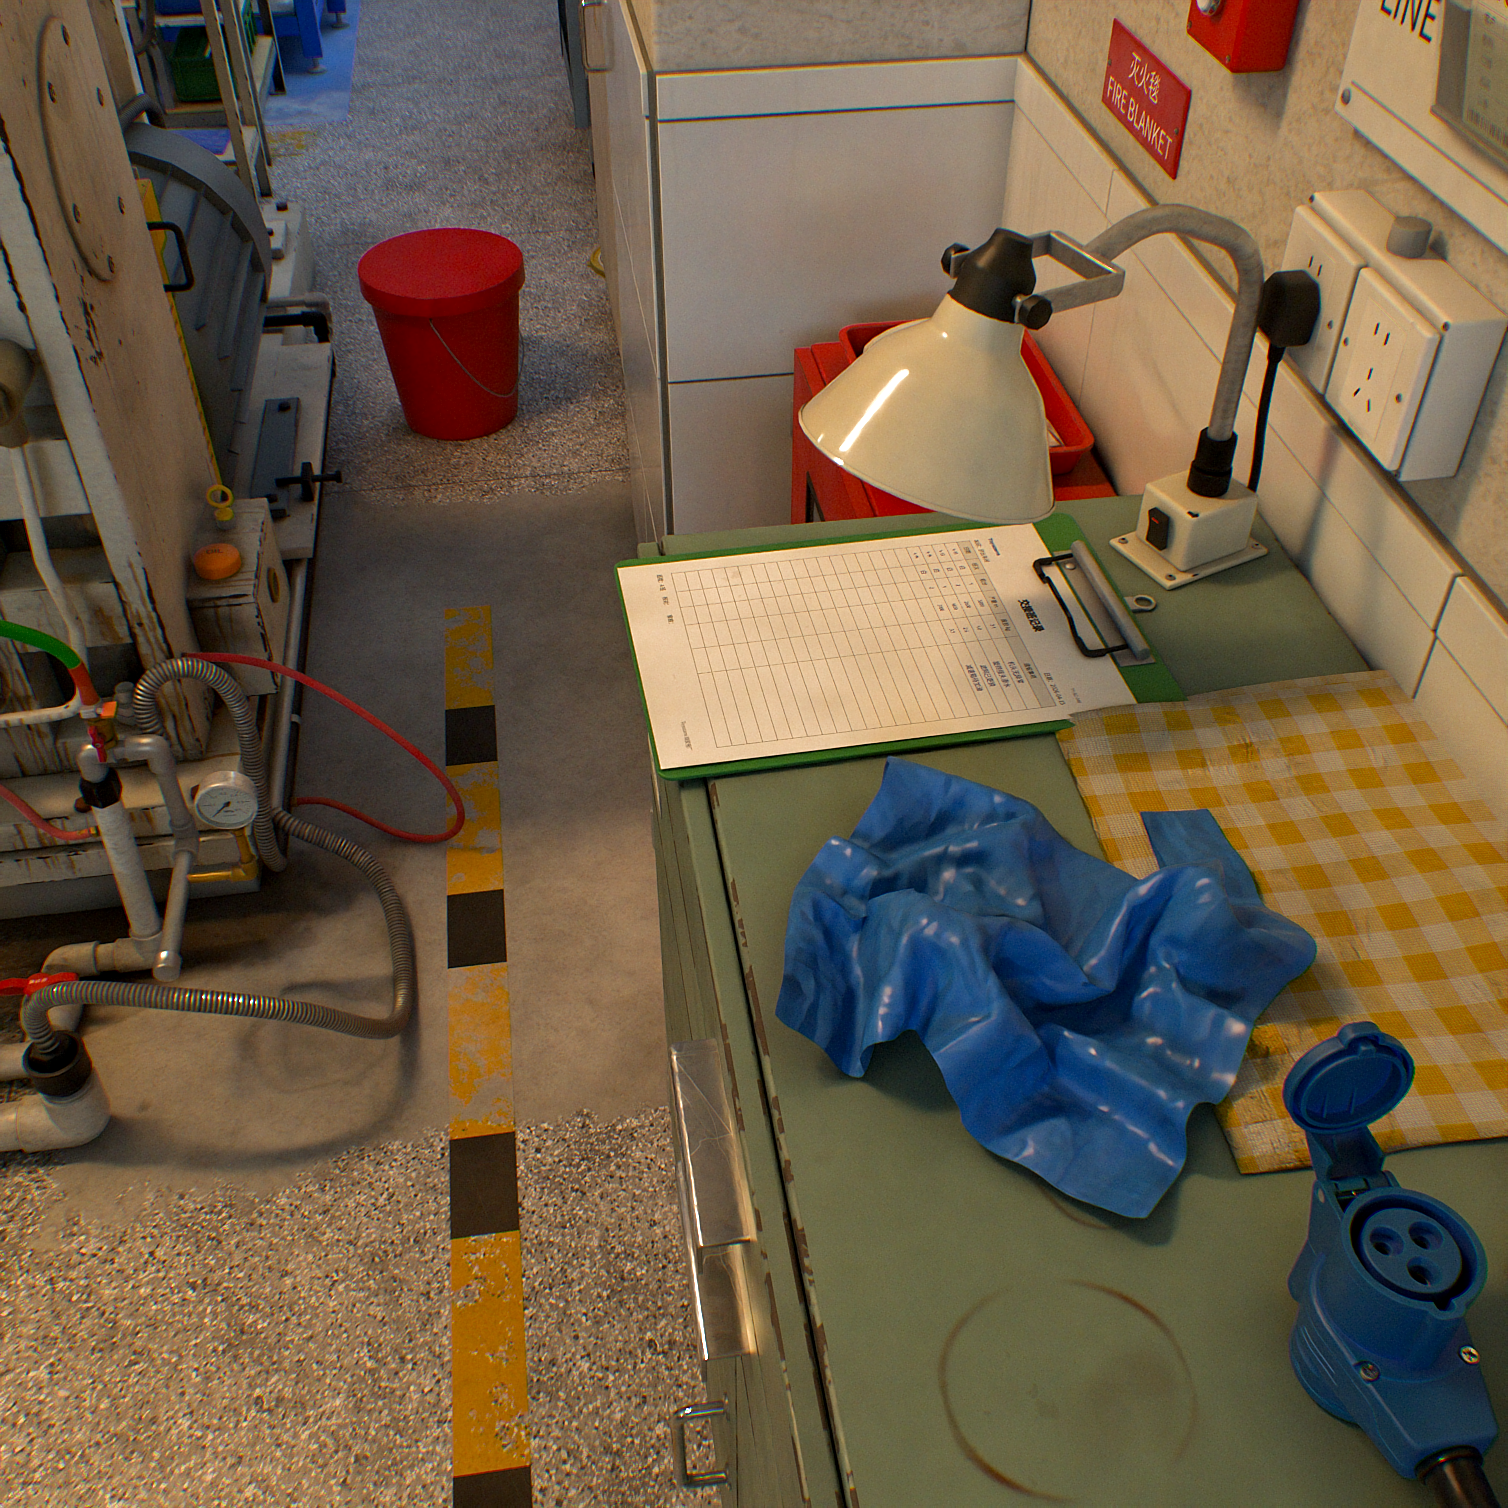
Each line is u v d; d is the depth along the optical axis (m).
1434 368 0.850
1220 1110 0.735
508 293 2.584
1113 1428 0.624
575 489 2.619
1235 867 0.841
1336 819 0.880
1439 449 0.885
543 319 3.084
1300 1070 0.612
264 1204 1.604
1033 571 1.058
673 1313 1.514
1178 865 0.786
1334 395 0.941
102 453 1.562
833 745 0.923
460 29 4.423
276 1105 1.695
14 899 1.876
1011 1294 0.667
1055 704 0.952
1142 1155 0.714
